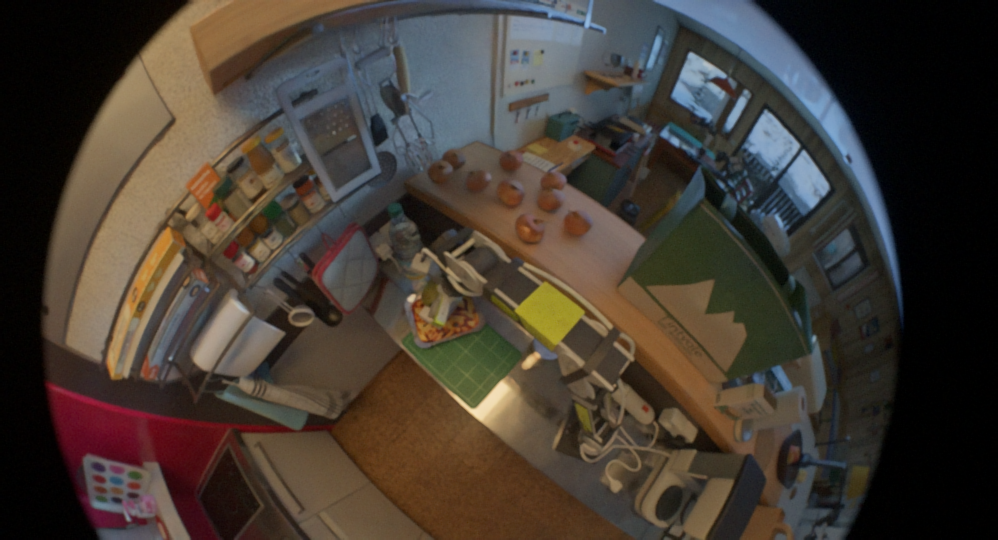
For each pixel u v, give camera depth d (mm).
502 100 675
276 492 587
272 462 701
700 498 335
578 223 545
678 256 333
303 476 803
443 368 689
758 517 250
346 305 657
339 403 913
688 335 419
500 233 595
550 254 572
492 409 651
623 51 753
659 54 1004
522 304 336
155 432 260
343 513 801
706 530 237
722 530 209
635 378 601
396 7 84
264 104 219
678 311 402
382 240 741
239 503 490
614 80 739
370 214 680
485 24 343
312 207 431
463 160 658
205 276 303
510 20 349
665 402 551
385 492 1304
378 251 739
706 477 363
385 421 1472
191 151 156
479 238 402
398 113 313
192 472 438
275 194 322
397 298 769
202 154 182
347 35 207
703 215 244
